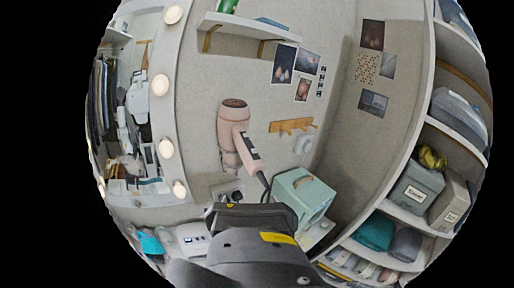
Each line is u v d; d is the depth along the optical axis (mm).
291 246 76
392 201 370
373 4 575
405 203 323
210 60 324
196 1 212
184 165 358
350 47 757
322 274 588
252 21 241
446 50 243
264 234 81
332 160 932
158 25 152
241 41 360
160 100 228
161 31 166
